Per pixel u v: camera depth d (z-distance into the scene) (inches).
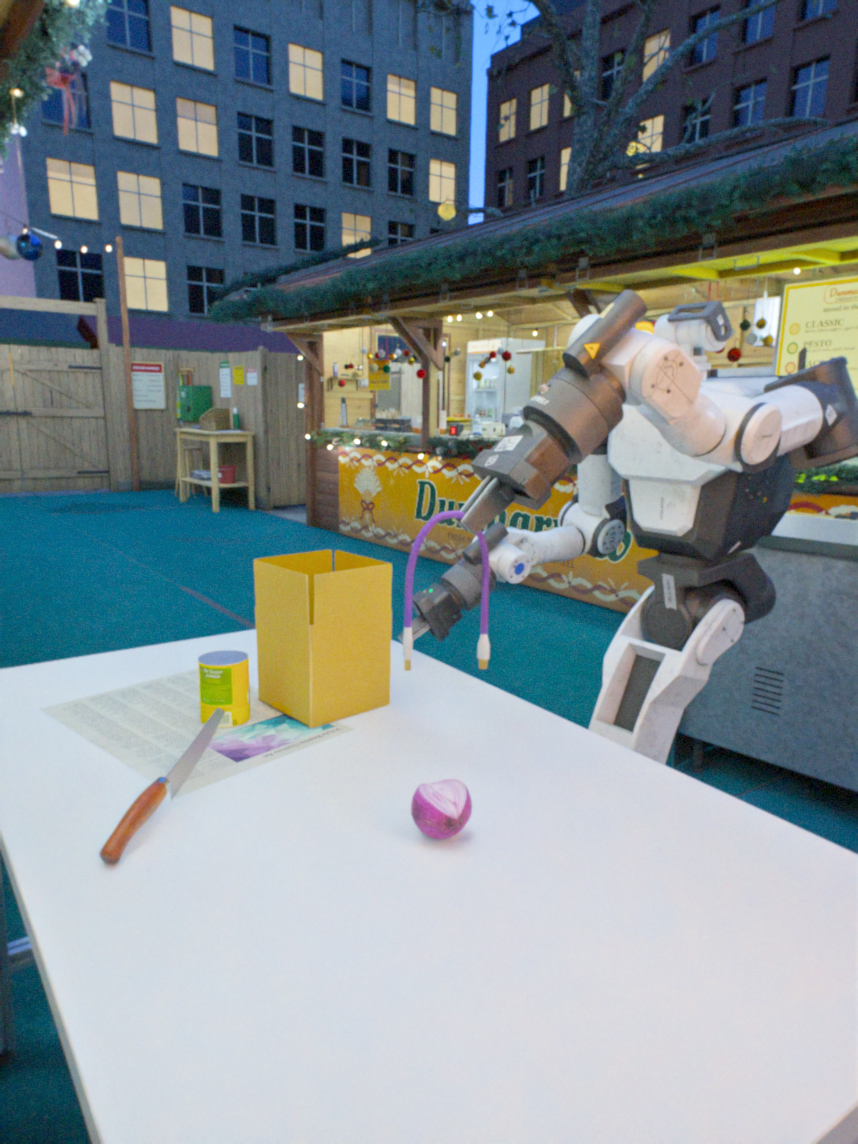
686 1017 25.98
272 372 352.18
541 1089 23.19
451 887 32.51
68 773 41.96
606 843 35.96
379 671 50.78
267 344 671.11
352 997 26.53
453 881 32.91
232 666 47.16
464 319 342.69
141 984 27.06
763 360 263.99
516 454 32.88
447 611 60.27
